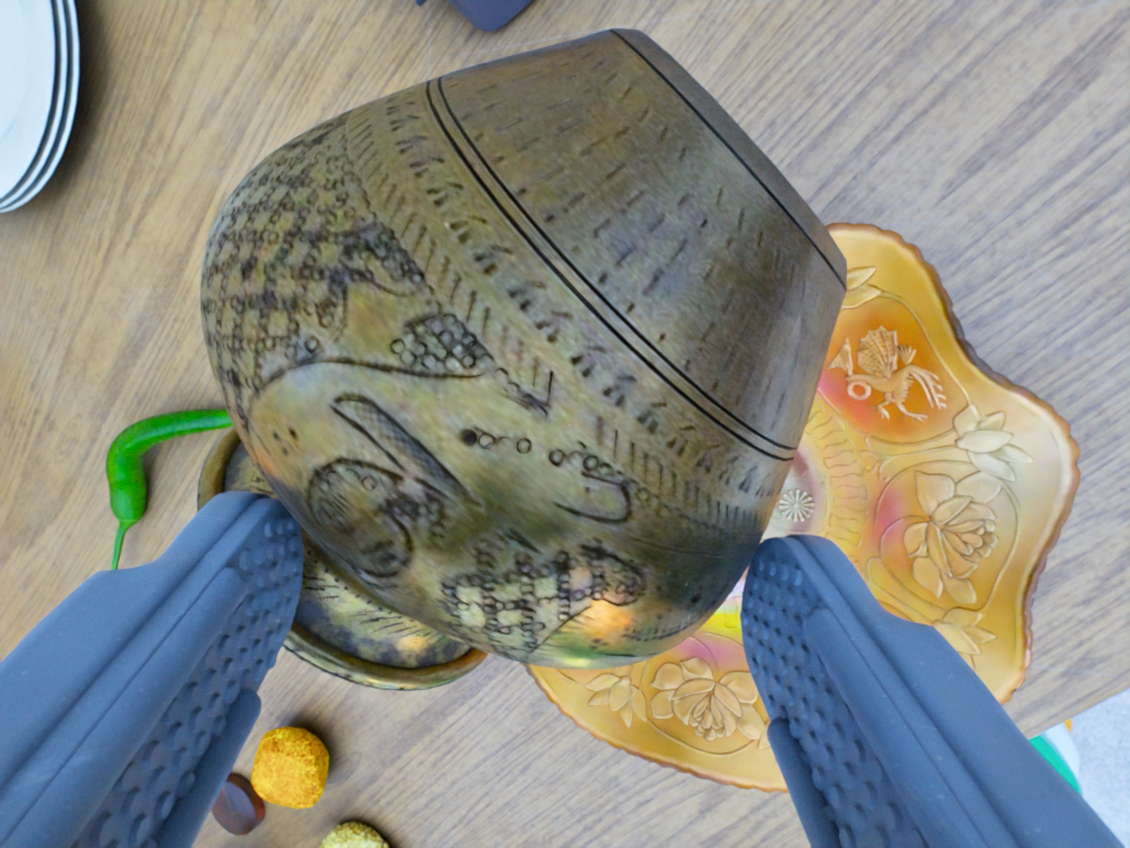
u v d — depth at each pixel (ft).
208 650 0.254
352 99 0.983
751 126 0.793
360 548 0.250
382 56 0.951
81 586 0.243
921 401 0.682
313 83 1.001
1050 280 0.716
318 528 0.258
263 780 1.241
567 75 0.269
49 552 1.495
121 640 0.218
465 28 0.898
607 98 0.258
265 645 0.319
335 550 0.263
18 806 0.164
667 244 0.246
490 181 0.245
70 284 1.289
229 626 0.276
